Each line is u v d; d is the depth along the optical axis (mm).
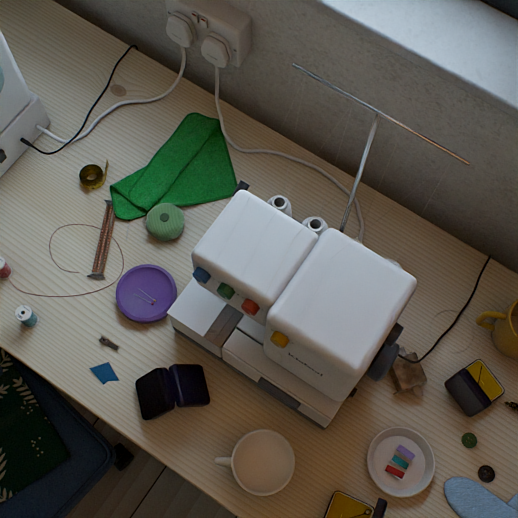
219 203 1225
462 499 1049
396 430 1079
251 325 1041
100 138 1265
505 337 1088
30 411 1327
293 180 1246
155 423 1083
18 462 1307
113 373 1108
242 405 1097
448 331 1152
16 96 1137
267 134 1279
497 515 1038
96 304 1150
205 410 1092
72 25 1355
